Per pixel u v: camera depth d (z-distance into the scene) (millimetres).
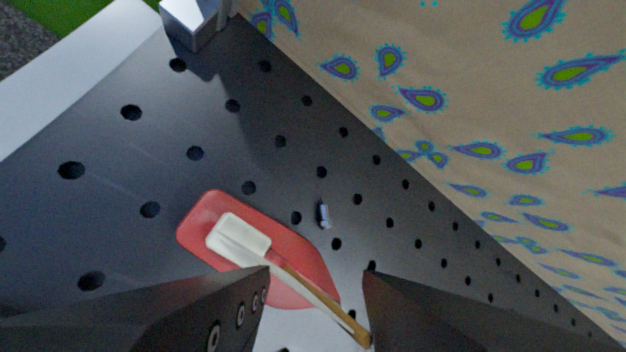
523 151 184
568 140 161
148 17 181
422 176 285
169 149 175
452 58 150
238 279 74
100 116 160
